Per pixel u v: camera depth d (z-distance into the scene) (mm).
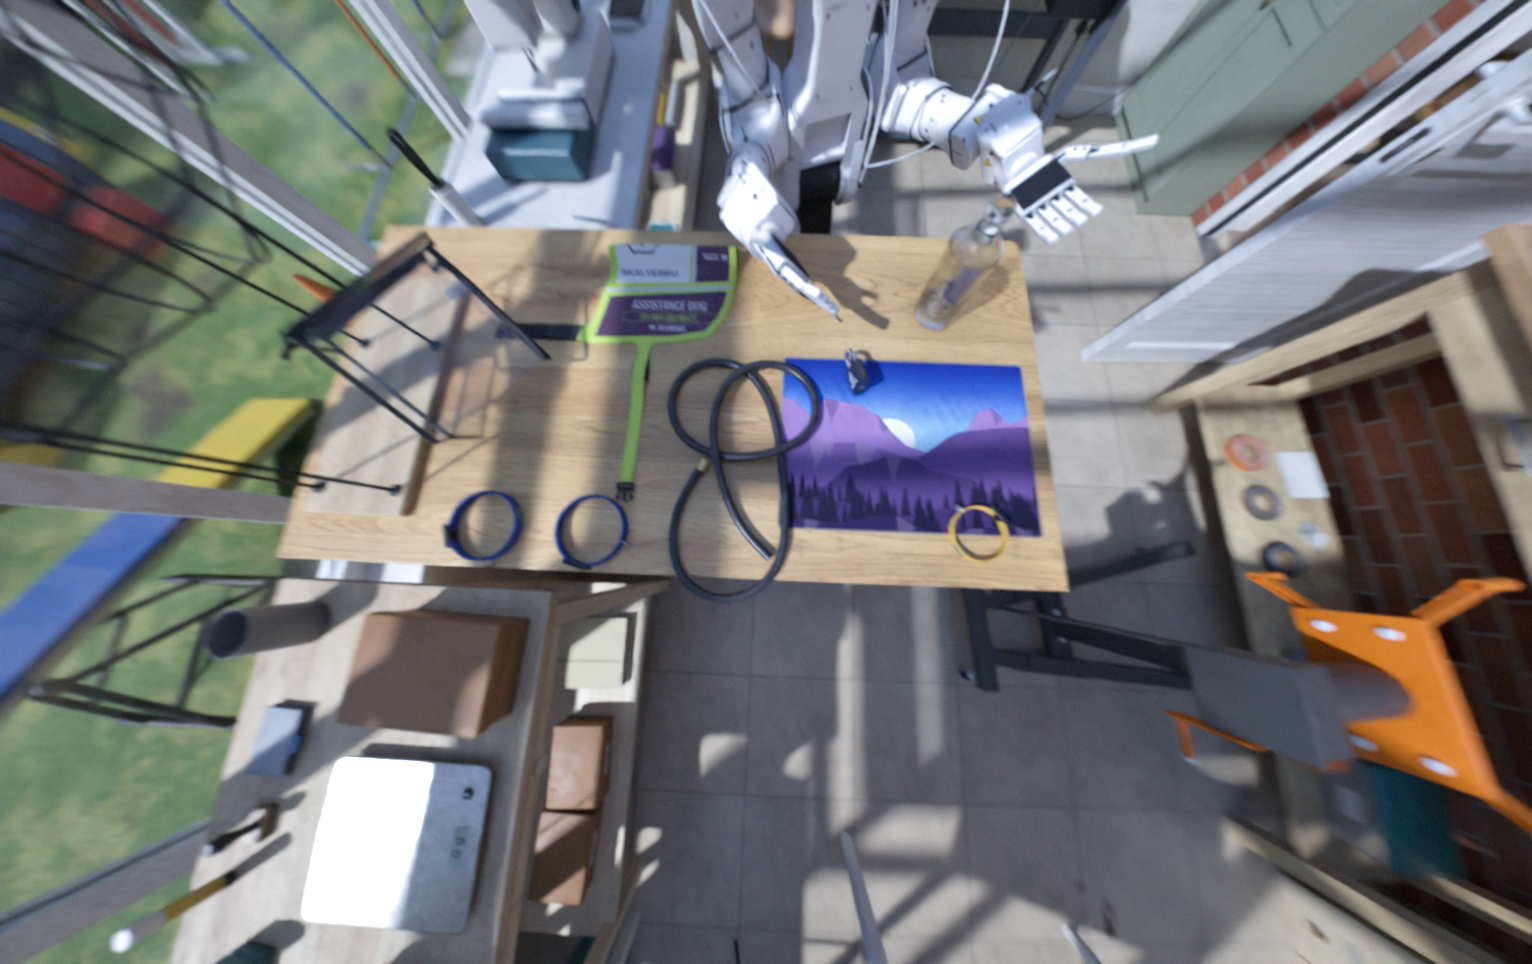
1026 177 581
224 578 1460
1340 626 683
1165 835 1272
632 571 612
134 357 394
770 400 664
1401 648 612
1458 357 862
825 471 647
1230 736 691
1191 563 1483
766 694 1383
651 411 677
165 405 1665
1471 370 844
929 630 1431
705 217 1886
